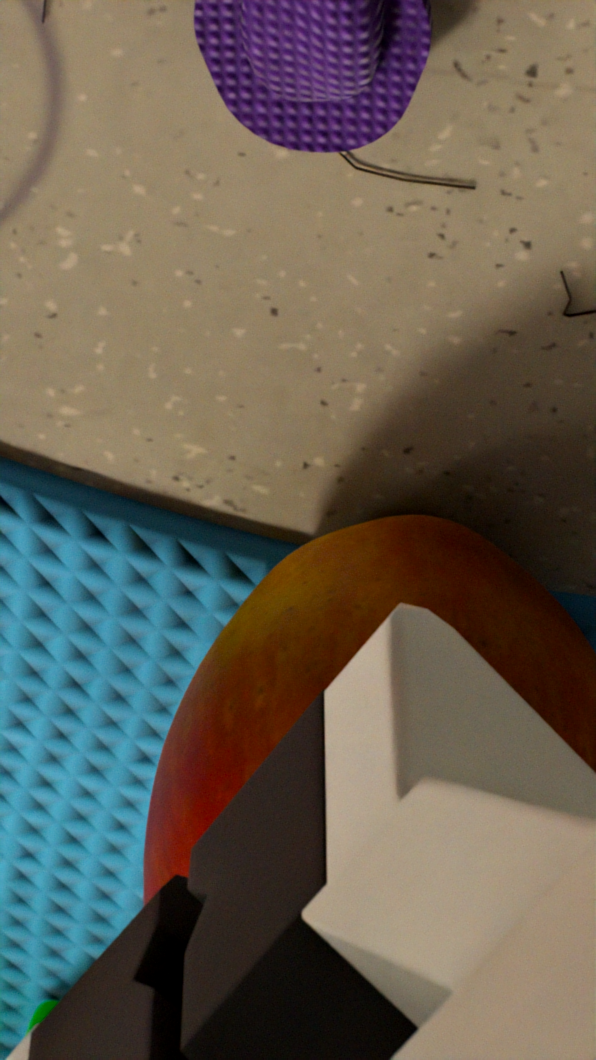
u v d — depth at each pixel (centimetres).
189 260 33.3
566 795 14.0
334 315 33.8
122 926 44.2
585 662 34.5
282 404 35.0
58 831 42.3
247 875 13.5
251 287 33.6
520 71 30.7
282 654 33.3
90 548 37.0
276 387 34.8
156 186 32.5
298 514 36.6
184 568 37.1
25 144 32.2
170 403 35.2
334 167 32.0
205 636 38.2
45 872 43.2
